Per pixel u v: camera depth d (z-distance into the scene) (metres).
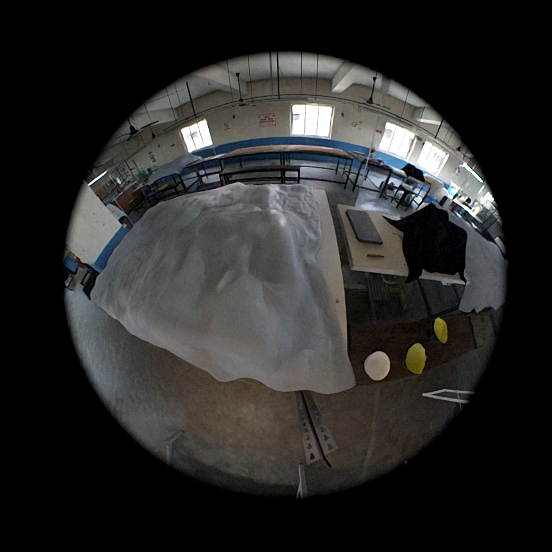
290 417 0.720
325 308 0.439
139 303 0.327
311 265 0.502
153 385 0.737
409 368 0.458
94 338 0.807
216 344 0.232
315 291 0.470
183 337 0.227
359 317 1.135
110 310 0.382
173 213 0.690
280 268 0.317
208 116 2.470
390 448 0.416
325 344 0.370
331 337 0.386
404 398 0.670
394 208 2.256
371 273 0.641
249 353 0.221
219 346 0.232
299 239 0.504
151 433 0.430
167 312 0.241
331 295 0.468
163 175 2.254
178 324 0.231
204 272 0.321
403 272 0.521
